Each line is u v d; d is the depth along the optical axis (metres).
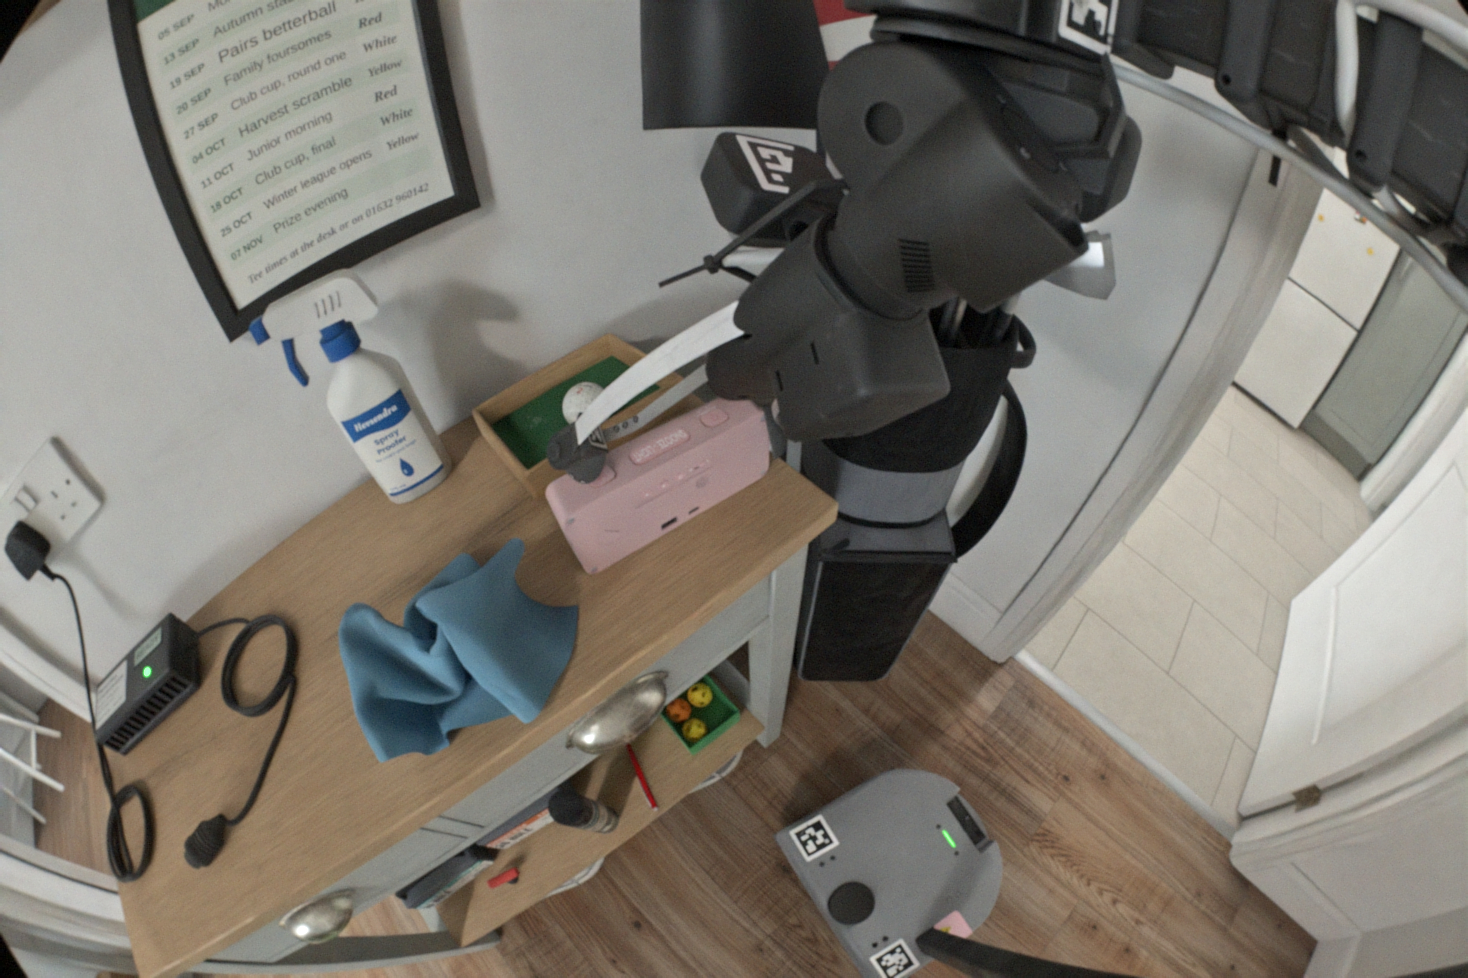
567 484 0.310
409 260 0.349
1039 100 0.097
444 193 0.328
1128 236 0.432
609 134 0.402
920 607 0.656
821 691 1.023
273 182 0.216
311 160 0.229
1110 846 0.728
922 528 0.604
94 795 0.504
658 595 0.338
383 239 0.311
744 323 0.171
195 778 0.204
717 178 0.178
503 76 0.298
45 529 0.140
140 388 0.202
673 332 0.625
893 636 0.714
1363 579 0.661
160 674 0.215
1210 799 0.733
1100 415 0.592
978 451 0.811
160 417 0.228
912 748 0.931
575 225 0.445
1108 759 0.856
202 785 0.202
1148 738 0.869
